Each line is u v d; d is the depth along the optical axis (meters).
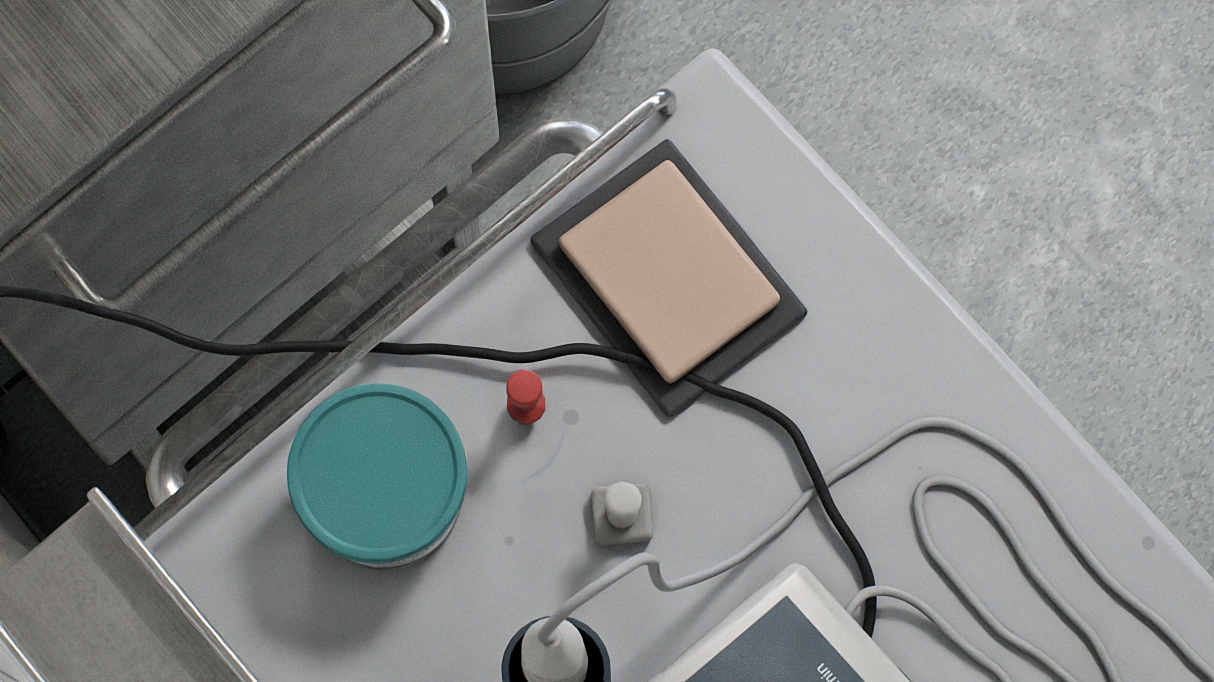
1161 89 2.376
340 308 1.483
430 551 1.368
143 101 1.448
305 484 1.331
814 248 1.426
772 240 1.427
